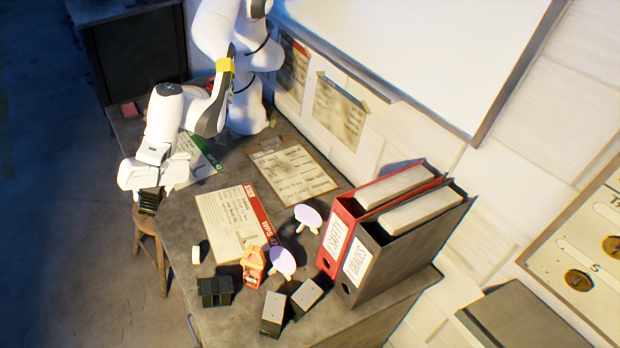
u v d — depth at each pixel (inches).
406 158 43.15
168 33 100.09
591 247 27.48
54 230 89.85
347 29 44.62
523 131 30.51
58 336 71.78
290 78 60.45
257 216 51.10
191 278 45.70
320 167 56.13
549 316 32.46
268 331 40.14
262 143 60.27
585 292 28.80
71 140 113.09
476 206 36.70
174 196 55.15
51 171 104.40
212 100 38.40
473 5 30.53
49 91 133.59
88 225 89.95
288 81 61.30
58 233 89.11
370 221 35.50
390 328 52.10
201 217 51.90
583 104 26.25
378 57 41.58
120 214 91.40
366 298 40.67
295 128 64.30
